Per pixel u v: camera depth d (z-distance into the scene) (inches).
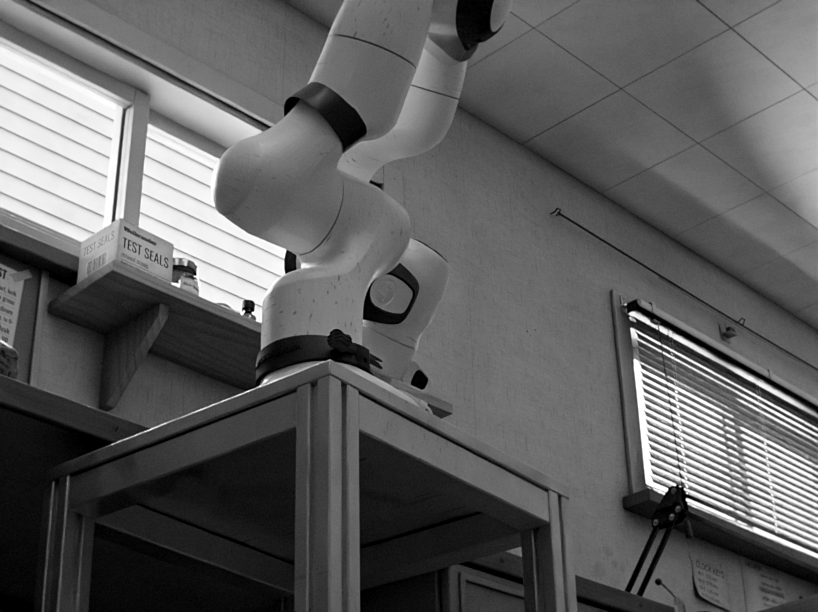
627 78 128.40
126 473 55.33
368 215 65.28
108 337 92.09
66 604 55.24
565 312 132.16
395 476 58.11
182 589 76.85
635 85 129.30
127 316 90.35
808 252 154.89
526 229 132.50
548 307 130.45
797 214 148.38
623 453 130.68
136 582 75.81
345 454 49.58
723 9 120.21
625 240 144.85
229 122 110.19
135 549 60.89
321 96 64.15
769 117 133.54
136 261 87.83
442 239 122.64
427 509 61.31
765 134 135.90
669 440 133.63
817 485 152.16
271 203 62.77
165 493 55.44
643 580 114.11
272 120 111.64
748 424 157.06
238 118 109.84
